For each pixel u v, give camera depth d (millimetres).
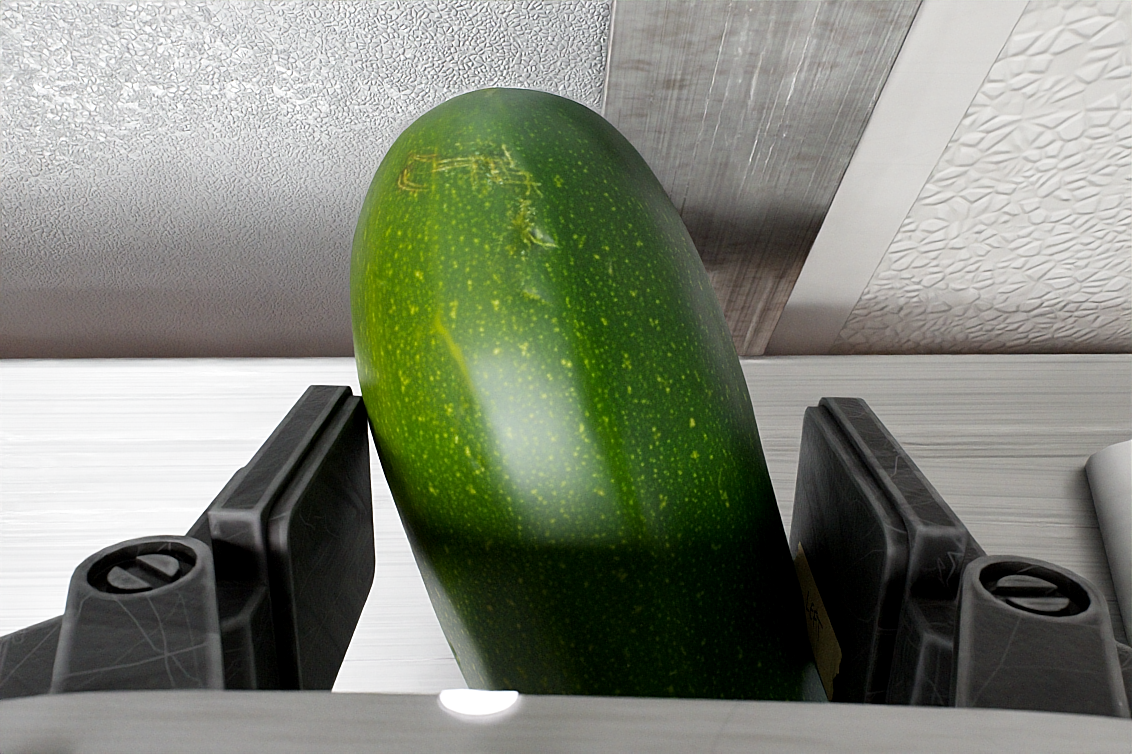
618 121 205
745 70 193
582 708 59
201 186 228
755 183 225
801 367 244
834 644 110
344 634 119
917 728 58
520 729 56
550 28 189
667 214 120
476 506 109
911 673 92
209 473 223
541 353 105
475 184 110
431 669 203
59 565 211
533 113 115
